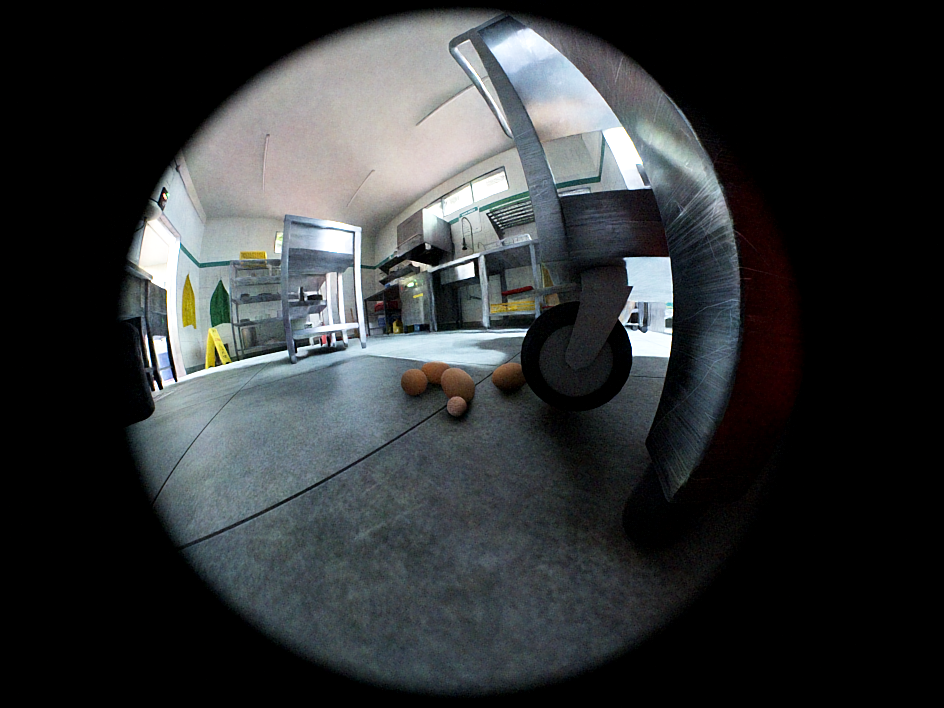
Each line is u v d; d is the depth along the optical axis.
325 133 0.732
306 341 2.811
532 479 0.092
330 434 0.146
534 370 0.173
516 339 0.815
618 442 0.100
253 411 0.168
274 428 0.138
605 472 0.078
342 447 0.129
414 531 0.062
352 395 0.258
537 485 0.086
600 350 0.130
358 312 0.938
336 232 0.749
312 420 0.170
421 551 0.050
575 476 0.084
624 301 0.105
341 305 1.172
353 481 0.092
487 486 0.092
